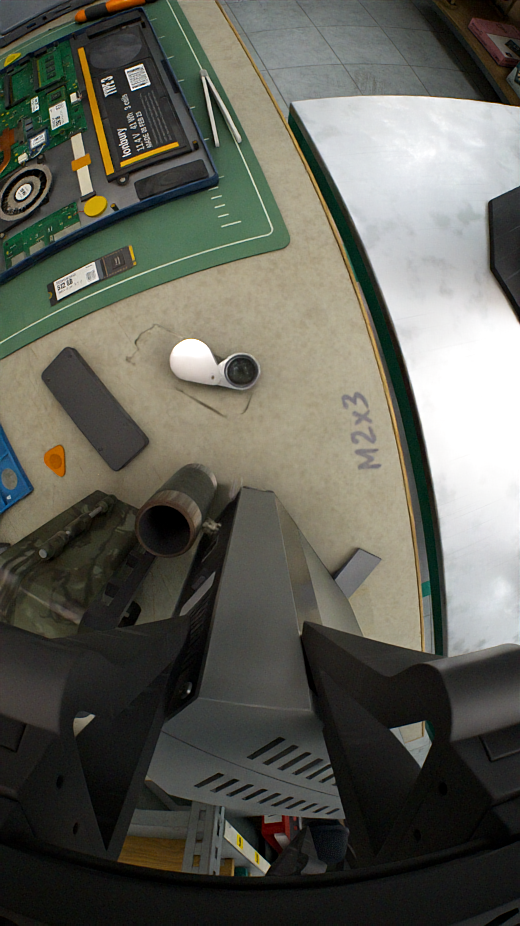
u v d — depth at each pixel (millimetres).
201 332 266
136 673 61
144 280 256
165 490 200
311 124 249
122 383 273
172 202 243
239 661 91
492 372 291
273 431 278
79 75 199
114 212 229
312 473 283
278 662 93
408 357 292
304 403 274
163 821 324
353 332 263
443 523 318
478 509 315
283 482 284
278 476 284
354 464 281
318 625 102
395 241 273
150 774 83
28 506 293
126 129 213
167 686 82
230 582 134
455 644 344
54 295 257
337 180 262
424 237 270
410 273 278
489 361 289
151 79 200
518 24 495
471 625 339
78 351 269
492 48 537
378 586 299
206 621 117
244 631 106
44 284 256
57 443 283
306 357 268
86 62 191
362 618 306
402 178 258
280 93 817
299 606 131
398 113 240
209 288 259
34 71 188
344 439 278
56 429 281
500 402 296
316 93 812
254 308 262
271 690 81
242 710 76
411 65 749
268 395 273
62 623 144
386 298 283
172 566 299
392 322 288
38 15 162
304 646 104
